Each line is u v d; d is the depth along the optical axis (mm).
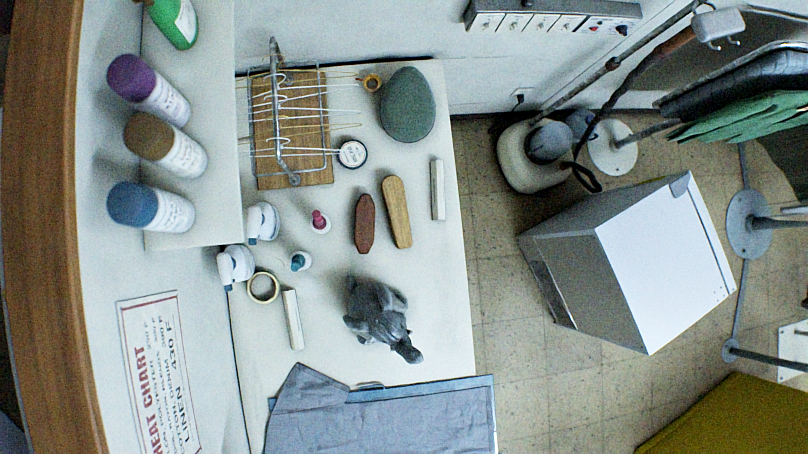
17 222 570
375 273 1476
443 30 1344
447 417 1462
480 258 2397
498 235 2408
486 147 2421
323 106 1464
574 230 1727
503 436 2372
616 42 1478
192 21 842
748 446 1869
